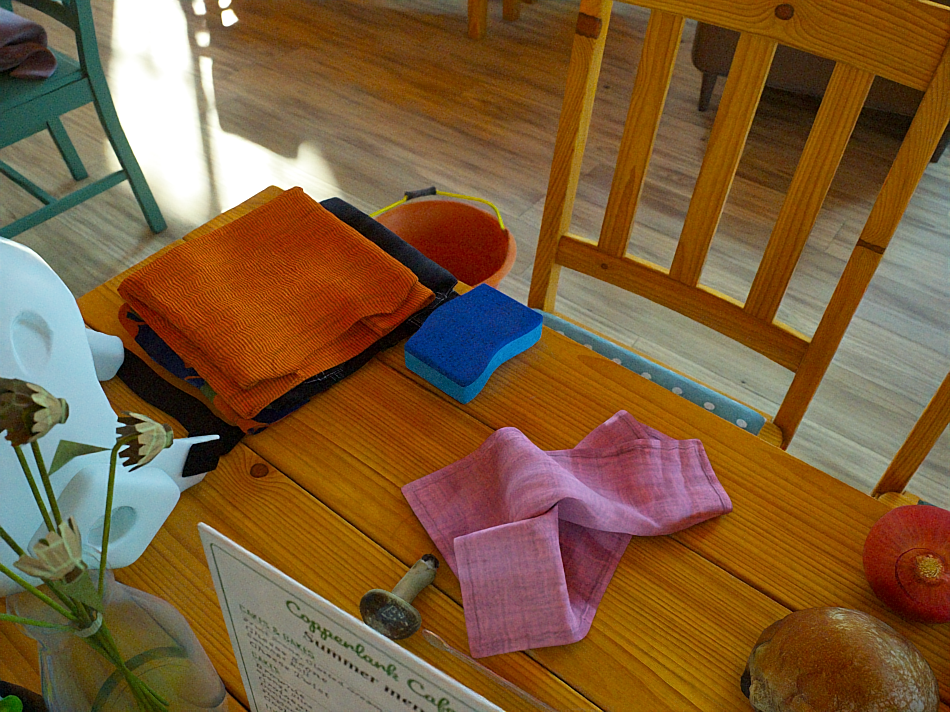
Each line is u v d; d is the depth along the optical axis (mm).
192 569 501
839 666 400
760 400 1599
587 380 621
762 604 489
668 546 517
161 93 2480
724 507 528
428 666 236
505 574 471
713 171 894
